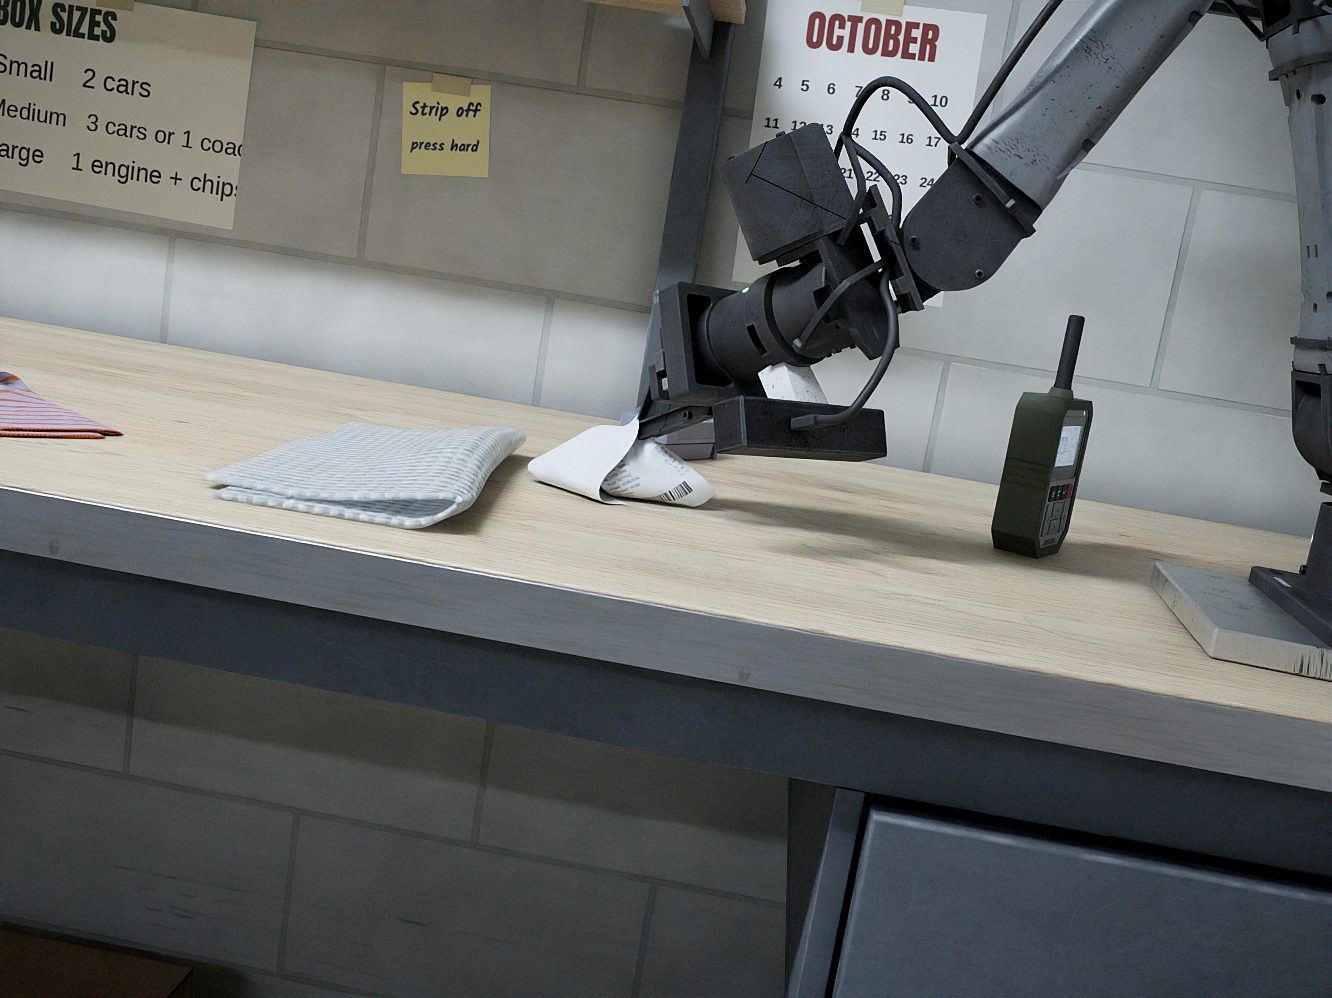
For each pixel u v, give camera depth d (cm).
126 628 68.7
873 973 65.8
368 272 133.2
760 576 70.5
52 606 68.9
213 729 143.1
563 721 67.1
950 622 66.9
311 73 130.5
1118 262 125.6
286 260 133.8
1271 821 64.2
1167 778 64.4
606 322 131.5
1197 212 124.2
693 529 80.7
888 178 75.5
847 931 66.0
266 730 142.4
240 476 72.6
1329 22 67.8
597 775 139.4
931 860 64.5
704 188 122.6
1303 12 68.1
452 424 109.6
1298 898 63.0
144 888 147.1
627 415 109.0
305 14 129.6
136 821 145.8
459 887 143.1
